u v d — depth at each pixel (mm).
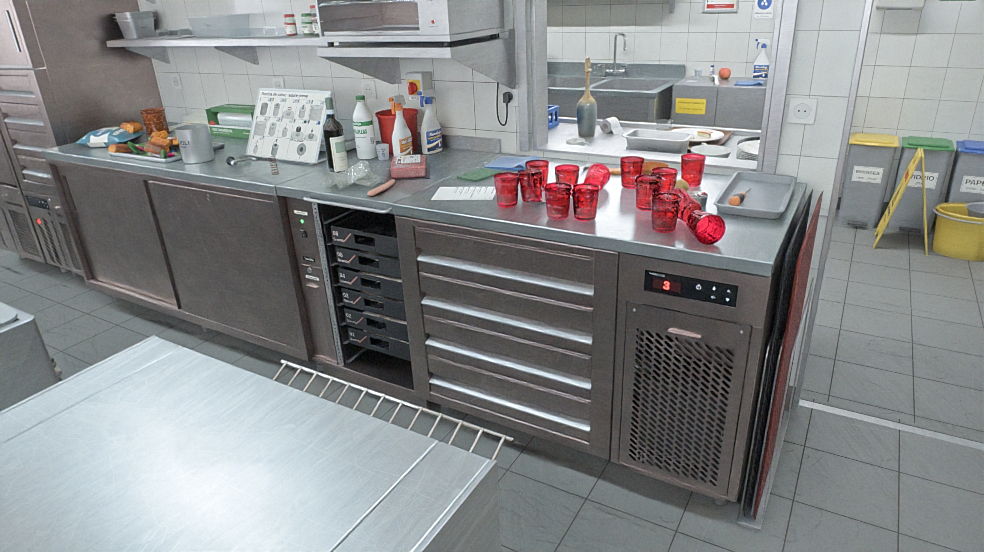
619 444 2045
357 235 2526
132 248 3205
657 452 2022
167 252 3025
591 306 1906
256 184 2463
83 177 3190
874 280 3475
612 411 2021
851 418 2414
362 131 2665
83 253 3496
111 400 494
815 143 2096
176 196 2781
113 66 3505
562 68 5132
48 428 464
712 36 4506
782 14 1976
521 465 2266
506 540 1961
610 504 2077
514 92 2578
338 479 403
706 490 1938
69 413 480
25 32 3106
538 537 1966
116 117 3570
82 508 388
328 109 2358
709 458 1888
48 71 3227
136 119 3672
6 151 3655
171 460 426
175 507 386
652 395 1952
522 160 2557
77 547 360
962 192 3840
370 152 2709
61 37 3251
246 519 375
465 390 2325
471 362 2252
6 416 479
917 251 3803
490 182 2318
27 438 454
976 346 2825
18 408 488
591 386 2011
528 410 2200
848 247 3904
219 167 2713
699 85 4239
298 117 2745
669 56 4707
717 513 2019
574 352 2003
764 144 2176
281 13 3054
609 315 1877
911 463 2177
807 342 2357
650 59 4785
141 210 3025
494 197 2153
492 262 2064
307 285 2575
